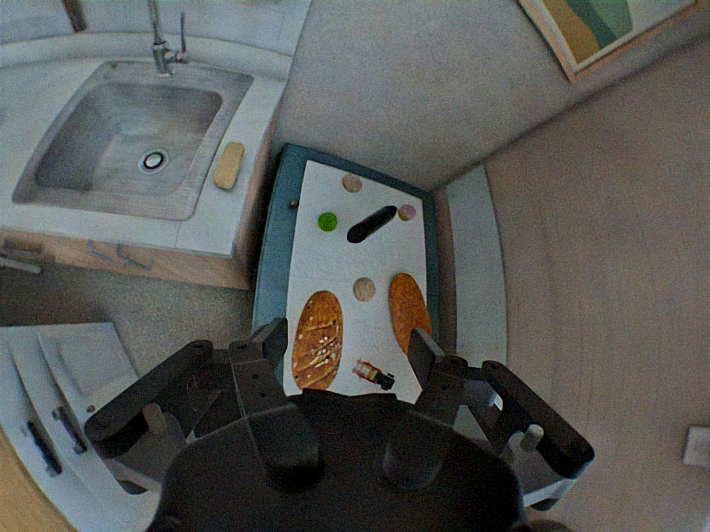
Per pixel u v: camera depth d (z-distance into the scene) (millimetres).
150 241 249
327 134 633
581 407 304
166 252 368
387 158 746
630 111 199
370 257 668
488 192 641
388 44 324
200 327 948
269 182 904
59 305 531
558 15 145
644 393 184
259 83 372
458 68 356
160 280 875
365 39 315
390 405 57
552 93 331
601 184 311
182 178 399
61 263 511
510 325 542
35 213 128
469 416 587
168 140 382
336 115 552
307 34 298
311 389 62
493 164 628
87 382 395
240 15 224
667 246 179
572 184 383
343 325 592
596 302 327
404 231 754
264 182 782
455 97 445
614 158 268
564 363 374
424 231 804
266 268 521
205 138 304
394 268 705
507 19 204
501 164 597
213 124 313
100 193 202
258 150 365
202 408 61
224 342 996
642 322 222
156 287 860
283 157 589
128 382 633
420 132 599
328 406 54
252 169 359
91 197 193
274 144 666
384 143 668
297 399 55
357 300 624
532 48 243
